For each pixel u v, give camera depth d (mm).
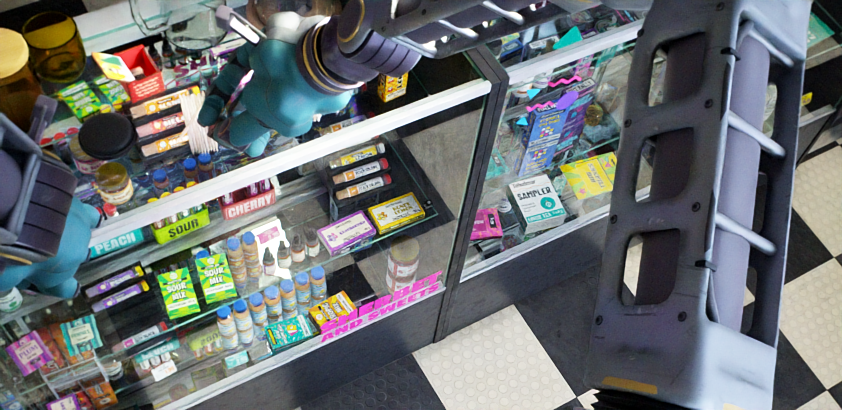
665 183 571
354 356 2073
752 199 570
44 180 644
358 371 2163
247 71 1178
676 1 588
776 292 573
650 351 529
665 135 584
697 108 551
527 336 2316
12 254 644
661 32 591
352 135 1357
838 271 2538
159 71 1321
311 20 1090
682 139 570
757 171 580
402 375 2223
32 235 641
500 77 1448
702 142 542
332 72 1014
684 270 527
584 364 2300
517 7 813
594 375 557
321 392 2148
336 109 1110
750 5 557
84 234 822
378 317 1962
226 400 1899
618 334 552
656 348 527
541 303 2366
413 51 959
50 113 825
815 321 2450
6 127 546
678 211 542
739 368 530
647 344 533
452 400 2209
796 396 2335
